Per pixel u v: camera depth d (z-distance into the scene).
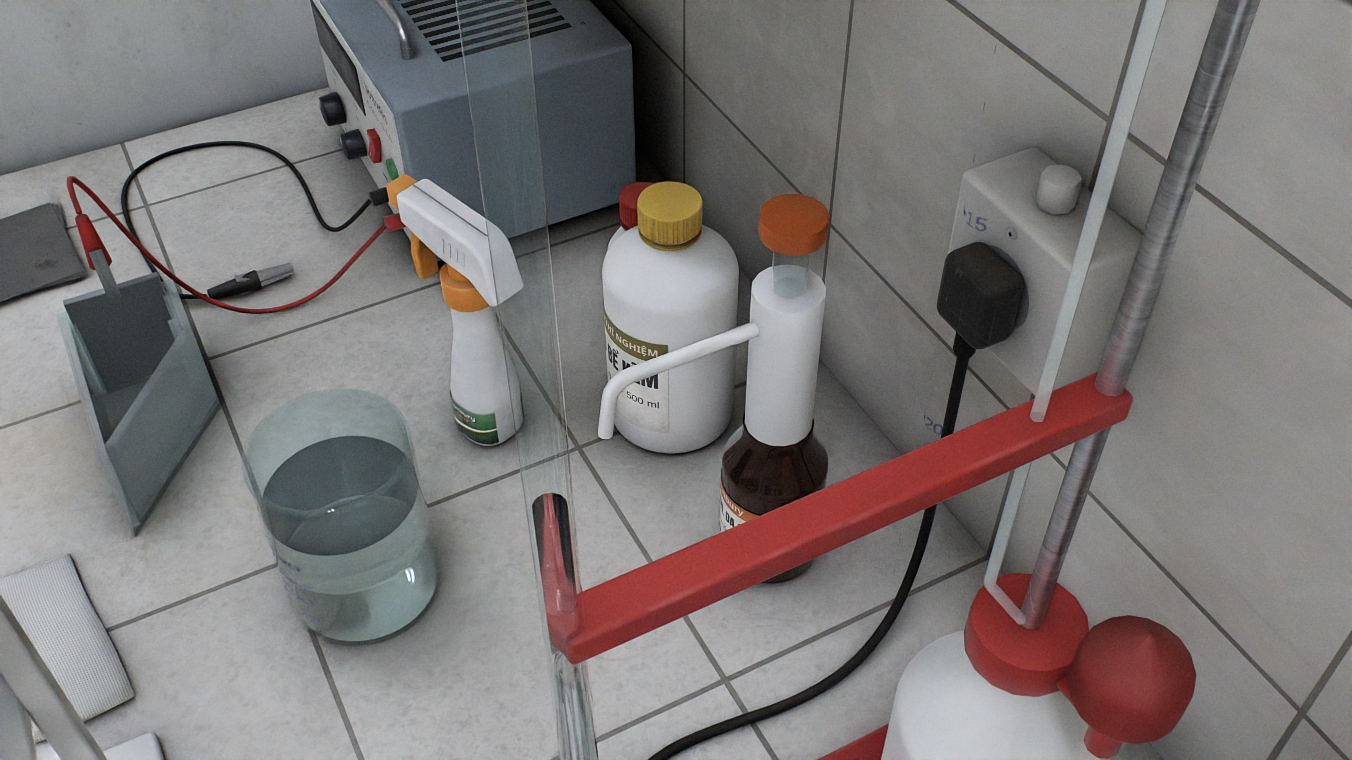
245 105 1.179
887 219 0.774
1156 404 0.611
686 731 0.721
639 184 0.893
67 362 0.927
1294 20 0.470
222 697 0.738
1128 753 0.711
